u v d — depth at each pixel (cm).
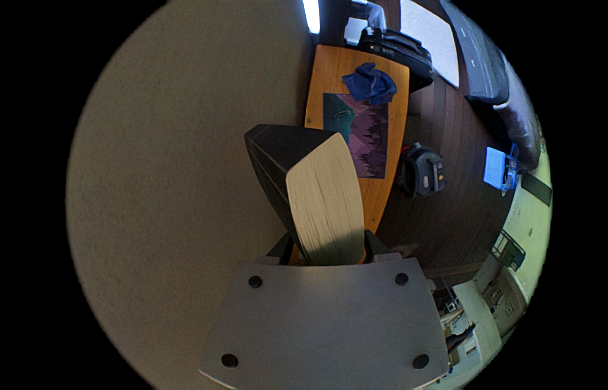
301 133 6.9
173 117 7.8
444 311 180.8
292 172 5.2
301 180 5.5
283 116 38.6
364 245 10.4
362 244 10.7
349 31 61.8
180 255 11.1
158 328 5.2
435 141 89.3
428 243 125.6
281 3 10.7
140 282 5.3
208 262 16.3
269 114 28.7
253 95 19.9
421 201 110.3
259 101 22.6
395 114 43.5
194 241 13.6
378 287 5.0
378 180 53.8
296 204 5.9
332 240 8.3
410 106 83.0
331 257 9.2
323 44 35.8
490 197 92.9
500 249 96.5
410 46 30.7
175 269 10.2
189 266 12.5
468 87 56.4
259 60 16.9
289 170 5.1
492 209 97.2
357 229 9.2
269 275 6.1
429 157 67.8
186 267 11.9
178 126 8.8
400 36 29.0
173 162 9.4
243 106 18.3
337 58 37.7
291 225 7.1
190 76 7.4
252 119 22.3
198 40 5.3
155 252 7.8
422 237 123.5
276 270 6.4
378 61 35.8
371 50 36.4
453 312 76.6
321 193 6.3
